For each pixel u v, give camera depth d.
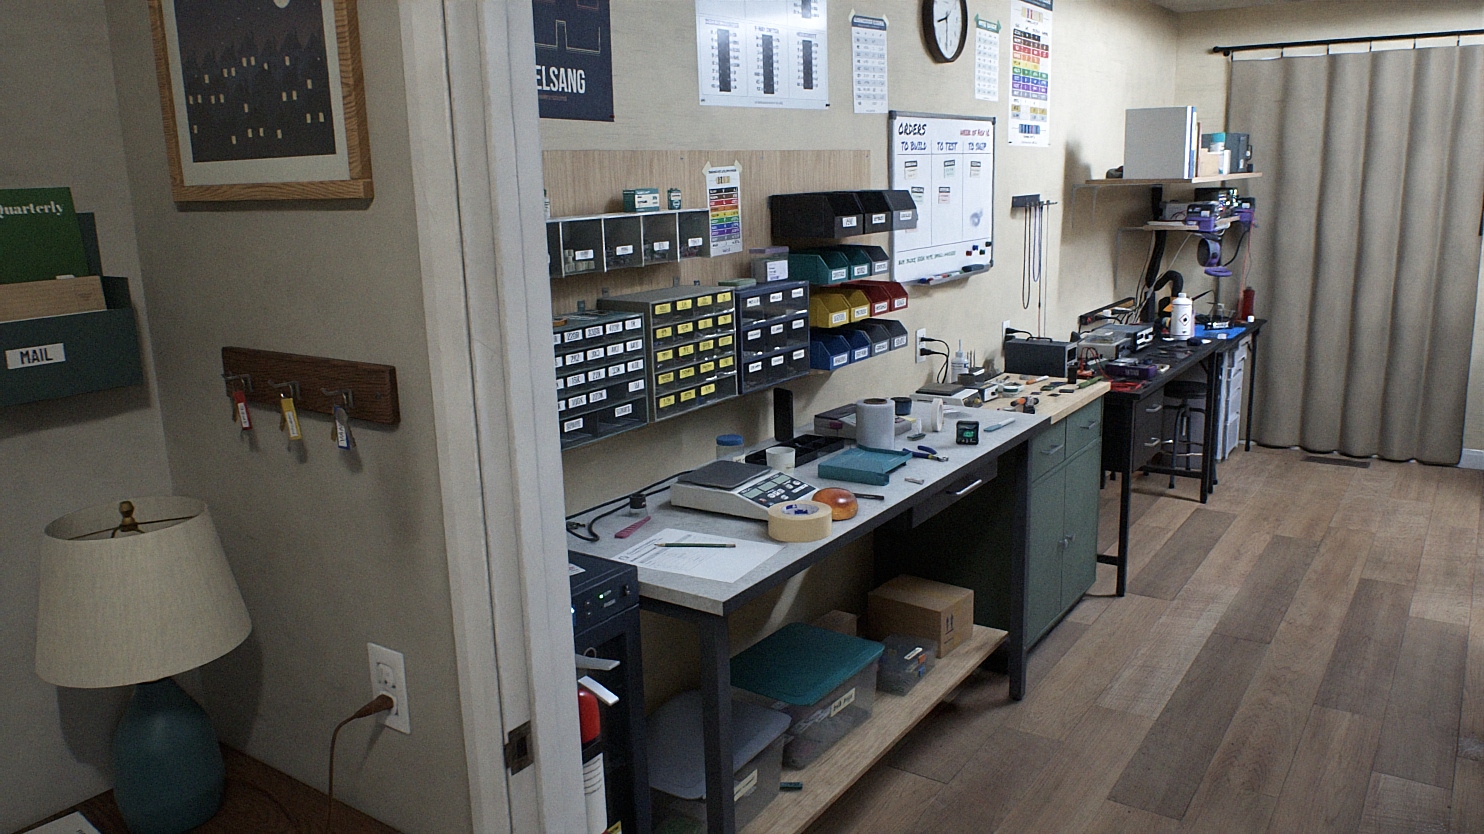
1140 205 5.844
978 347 4.202
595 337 2.218
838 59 3.149
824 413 3.067
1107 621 3.945
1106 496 5.415
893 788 2.924
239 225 1.424
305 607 1.510
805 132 3.043
